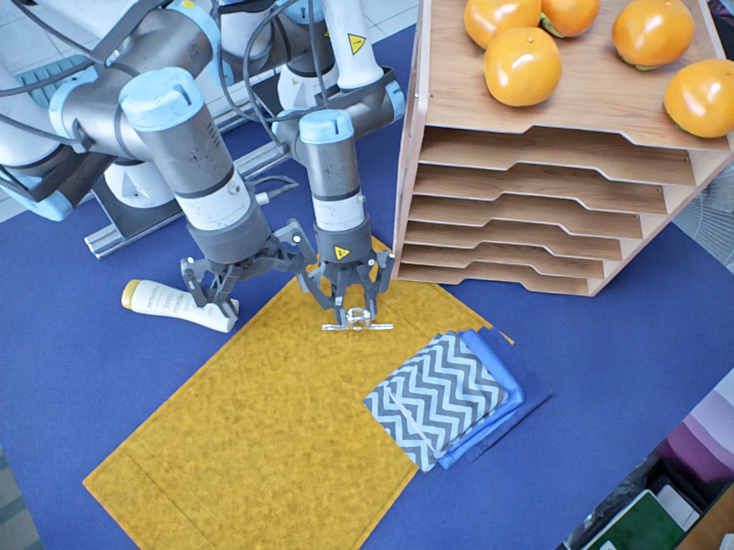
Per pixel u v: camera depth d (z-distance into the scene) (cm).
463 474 70.3
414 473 69.6
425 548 65.9
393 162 94.7
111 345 76.2
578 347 79.6
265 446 70.3
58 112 46.2
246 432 71.0
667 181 56.9
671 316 82.9
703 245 104.6
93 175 67.9
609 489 70.3
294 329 78.3
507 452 71.9
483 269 83.6
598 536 122.7
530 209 68.3
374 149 95.9
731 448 118.2
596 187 63.3
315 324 78.9
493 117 51.8
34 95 172.2
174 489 67.3
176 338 77.2
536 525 67.8
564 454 72.1
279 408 72.7
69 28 219.5
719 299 84.8
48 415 71.2
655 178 57.0
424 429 71.1
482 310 81.8
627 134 51.9
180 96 40.4
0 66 53.9
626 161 57.9
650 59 53.3
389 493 68.3
